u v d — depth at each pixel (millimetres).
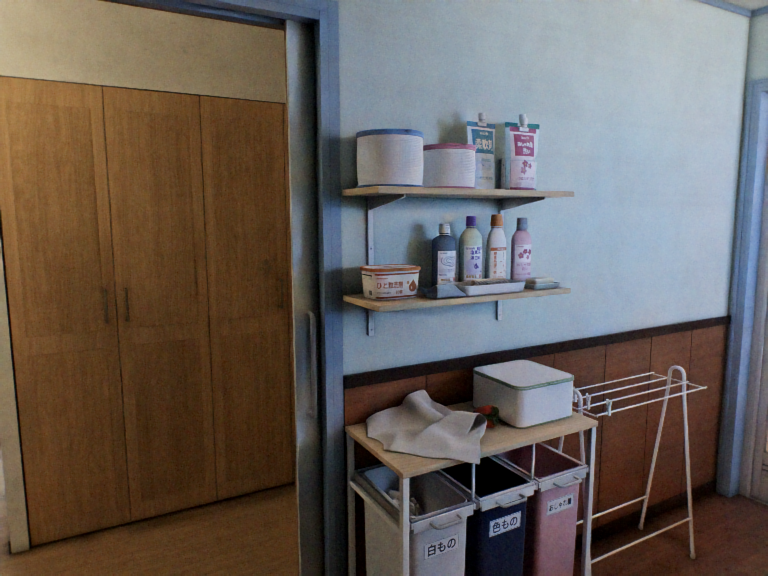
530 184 1866
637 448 2667
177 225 2692
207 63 2678
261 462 3039
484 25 1969
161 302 2694
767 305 2841
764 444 2899
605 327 2465
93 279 2539
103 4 2439
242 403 2949
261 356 2973
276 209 2926
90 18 2421
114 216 2554
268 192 2893
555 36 2137
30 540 2575
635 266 2520
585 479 1919
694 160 2649
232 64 2735
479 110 1999
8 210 2352
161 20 2559
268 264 2936
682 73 2535
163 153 2625
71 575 2347
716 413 2976
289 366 3068
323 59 1681
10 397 2430
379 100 1800
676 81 2520
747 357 2910
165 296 2700
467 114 1975
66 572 2366
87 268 2522
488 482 1968
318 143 1731
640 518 2735
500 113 2047
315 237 1795
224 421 2912
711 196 2748
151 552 2510
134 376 2671
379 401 1919
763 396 2886
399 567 1659
